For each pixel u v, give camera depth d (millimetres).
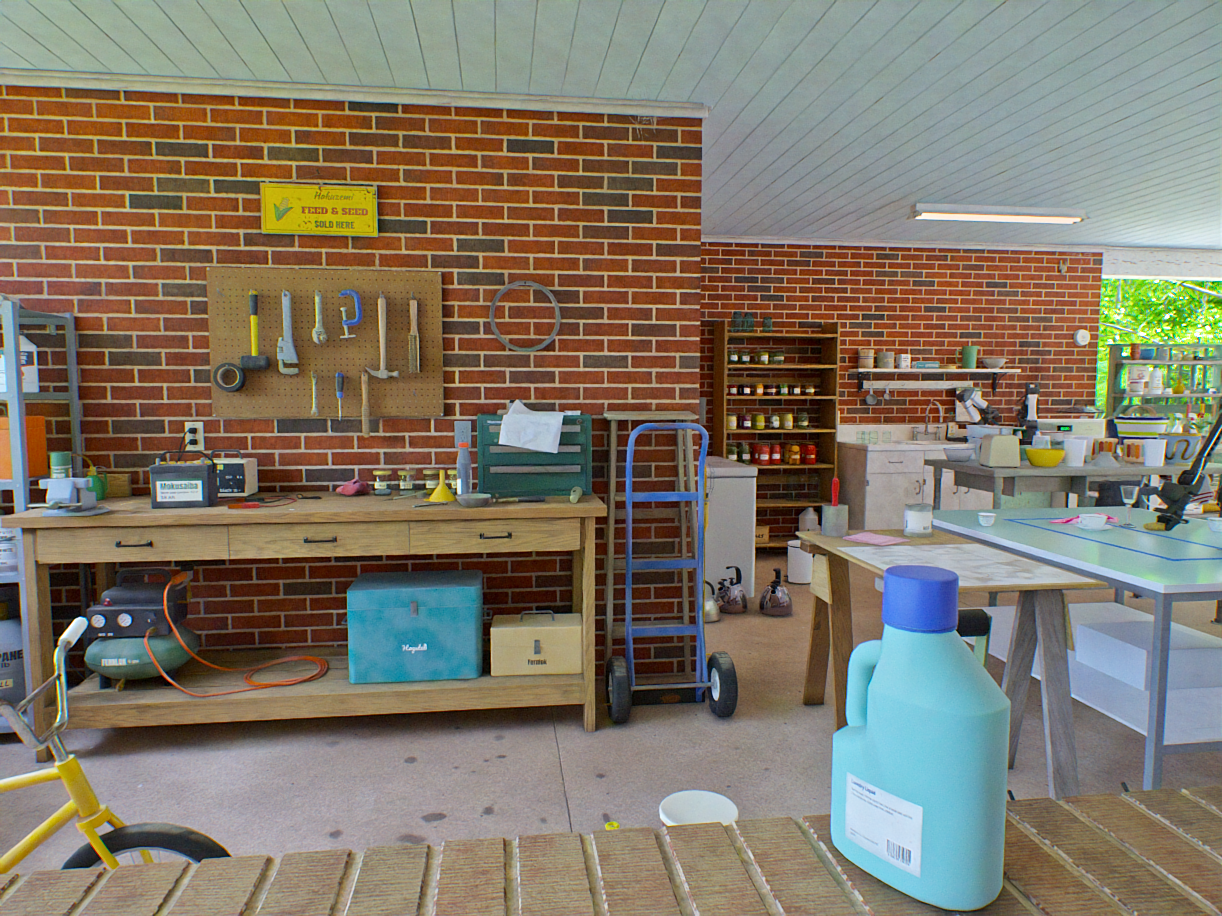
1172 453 4565
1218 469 4450
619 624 3660
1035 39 2876
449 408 3505
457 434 3515
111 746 2985
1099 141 4040
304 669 3233
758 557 6454
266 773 2773
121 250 3274
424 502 3108
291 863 723
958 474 4965
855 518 6323
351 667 3062
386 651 3070
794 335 6234
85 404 3306
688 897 680
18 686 3040
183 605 3159
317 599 3500
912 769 663
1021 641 2665
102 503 3074
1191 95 3413
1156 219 5829
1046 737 2511
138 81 3213
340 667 3254
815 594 3222
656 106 3459
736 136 3960
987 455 4398
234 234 3327
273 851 2300
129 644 2960
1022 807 822
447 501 3036
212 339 3334
